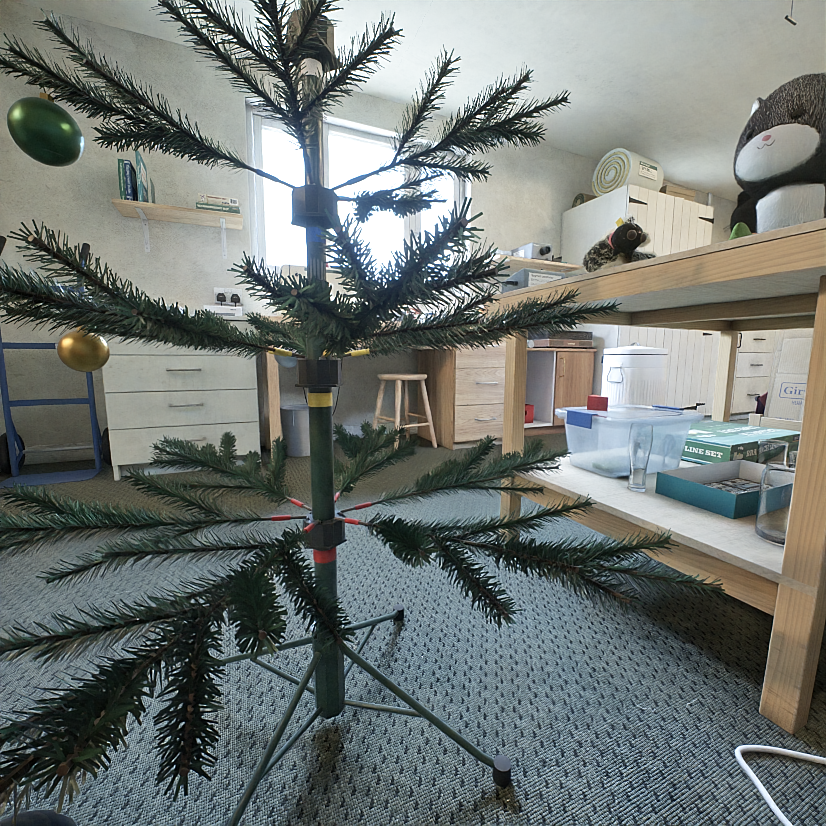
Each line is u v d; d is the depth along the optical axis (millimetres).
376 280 277
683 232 2963
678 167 3444
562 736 585
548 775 529
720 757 550
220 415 1919
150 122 405
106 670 226
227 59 349
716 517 796
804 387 1615
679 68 2254
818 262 485
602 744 572
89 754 155
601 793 505
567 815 480
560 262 2945
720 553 662
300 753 558
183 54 2105
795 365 1647
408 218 2815
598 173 2983
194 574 1022
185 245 2223
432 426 2458
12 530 376
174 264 2213
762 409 1827
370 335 403
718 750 560
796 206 583
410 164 491
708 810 483
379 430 954
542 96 2528
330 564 568
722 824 467
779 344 1726
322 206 493
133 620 269
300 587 346
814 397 541
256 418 1988
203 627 267
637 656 745
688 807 487
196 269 2259
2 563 1059
